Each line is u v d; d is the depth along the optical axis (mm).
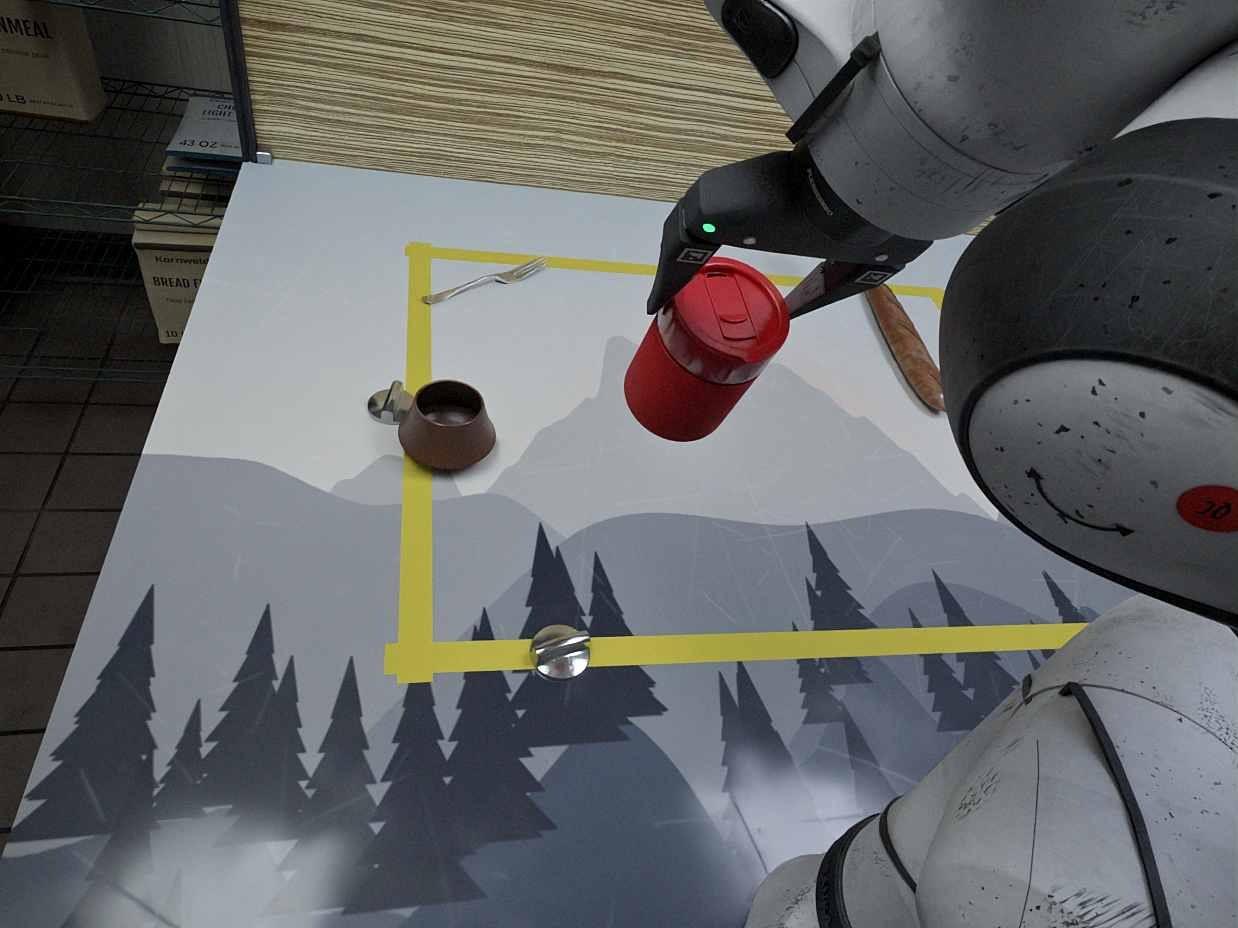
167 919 519
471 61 1140
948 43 211
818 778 680
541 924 561
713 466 924
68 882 522
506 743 646
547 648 691
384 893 555
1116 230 138
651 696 702
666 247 365
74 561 1497
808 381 1080
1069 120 214
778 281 1249
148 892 527
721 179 324
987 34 202
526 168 1275
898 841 434
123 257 2018
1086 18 181
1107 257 138
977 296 165
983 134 222
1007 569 904
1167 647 352
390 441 850
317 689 646
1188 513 141
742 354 419
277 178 1165
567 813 617
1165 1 171
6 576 1454
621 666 717
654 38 1156
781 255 1311
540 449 887
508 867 582
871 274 381
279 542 735
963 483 995
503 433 893
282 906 537
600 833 612
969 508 964
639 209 1322
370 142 1204
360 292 1018
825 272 410
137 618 657
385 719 640
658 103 1229
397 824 587
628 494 866
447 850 582
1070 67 194
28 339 1863
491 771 628
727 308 437
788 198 313
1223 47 185
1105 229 139
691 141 1285
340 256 1063
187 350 883
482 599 736
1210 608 164
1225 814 284
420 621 707
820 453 979
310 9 1059
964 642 816
